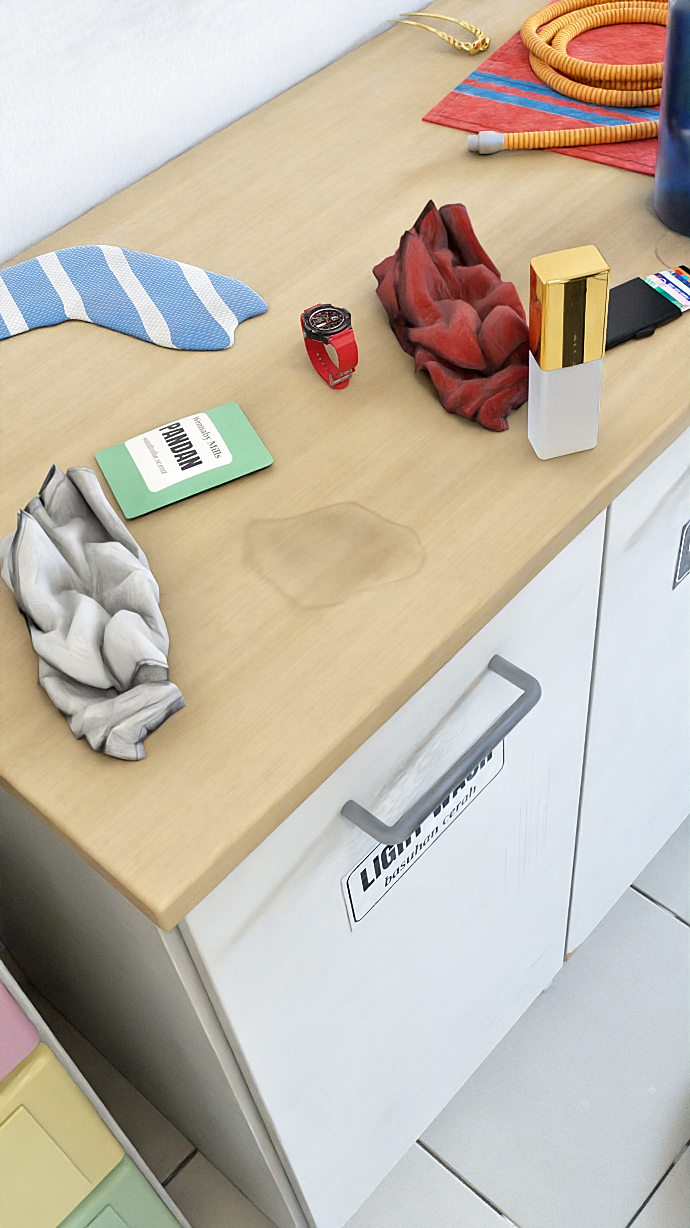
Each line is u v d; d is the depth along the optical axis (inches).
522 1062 55.36
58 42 36.99
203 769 26.09
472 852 38.09
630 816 50.39
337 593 28.84
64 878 31.91
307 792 26.34
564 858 46.09
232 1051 33.59
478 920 41.89
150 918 24.83
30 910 41.27
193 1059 36.54
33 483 32.14
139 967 32.55
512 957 47.39
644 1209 50.98
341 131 41.92
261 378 33.99
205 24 40.74
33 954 49.83
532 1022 56.48
